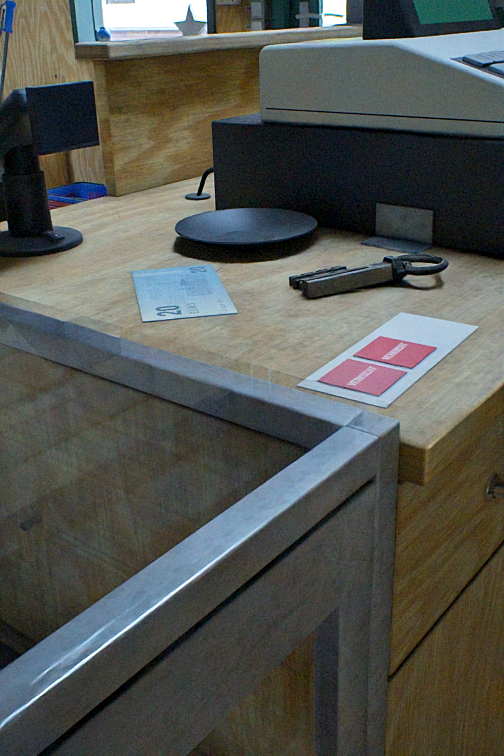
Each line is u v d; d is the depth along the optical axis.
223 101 1.133
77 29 3.928
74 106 0.733
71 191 4.166
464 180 0.733
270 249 0.782
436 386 0.494
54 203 3.949
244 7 3.324
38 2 4.046
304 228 0.797
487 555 0.605
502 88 0.692
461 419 0.458
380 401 0.476
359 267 0.667
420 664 0.544
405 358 0.529
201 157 1.124
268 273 0.712
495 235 0.732
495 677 0.706
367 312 0.616
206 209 0.945
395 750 0.545
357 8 1.358
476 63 0.715
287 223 0.828
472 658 0.637
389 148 0.767
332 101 0.797
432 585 0.527
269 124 0.847
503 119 0.701
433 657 0.562
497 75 0.703
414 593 0.505
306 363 0.532
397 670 0.517
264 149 0.856
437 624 0.555
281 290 0.669
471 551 0.573
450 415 0.459
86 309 0.640
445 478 0.500
